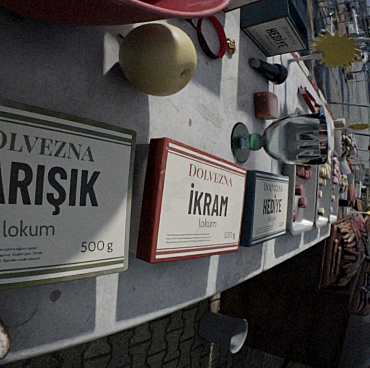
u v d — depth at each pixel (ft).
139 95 1.025
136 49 0.783
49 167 0.593
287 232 2.453
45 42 0.712
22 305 0.672
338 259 4.685
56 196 0.609
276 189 1.707
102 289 0.903
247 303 5.741
